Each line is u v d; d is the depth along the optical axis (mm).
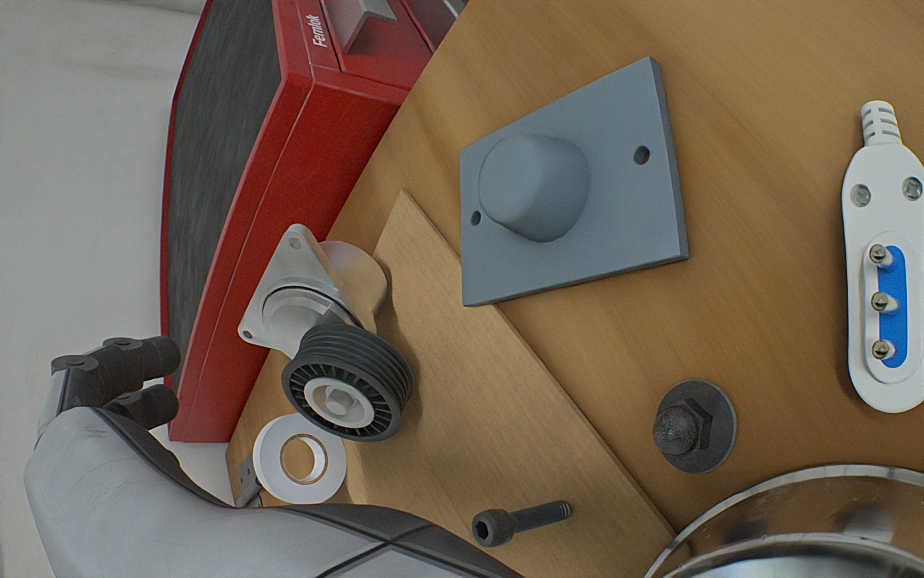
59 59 818
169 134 842
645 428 177
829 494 112
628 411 184
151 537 59
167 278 670
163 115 901
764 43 149
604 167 190
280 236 379
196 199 529
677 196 170
